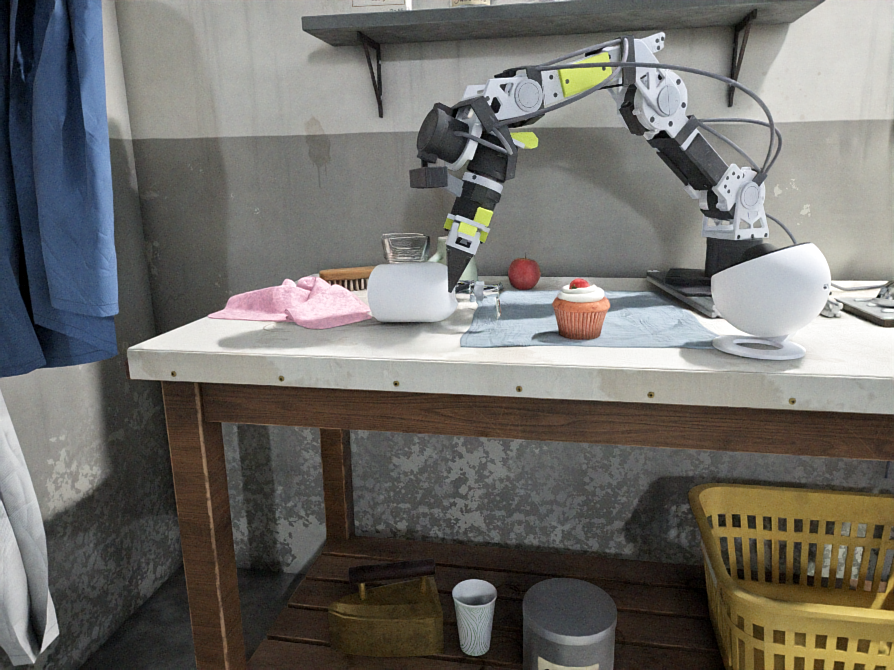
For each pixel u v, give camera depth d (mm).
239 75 1446
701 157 1025
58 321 754
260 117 1459
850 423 764
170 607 1603
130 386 1548
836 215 1296
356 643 1173
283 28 1404
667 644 1196
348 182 1457
